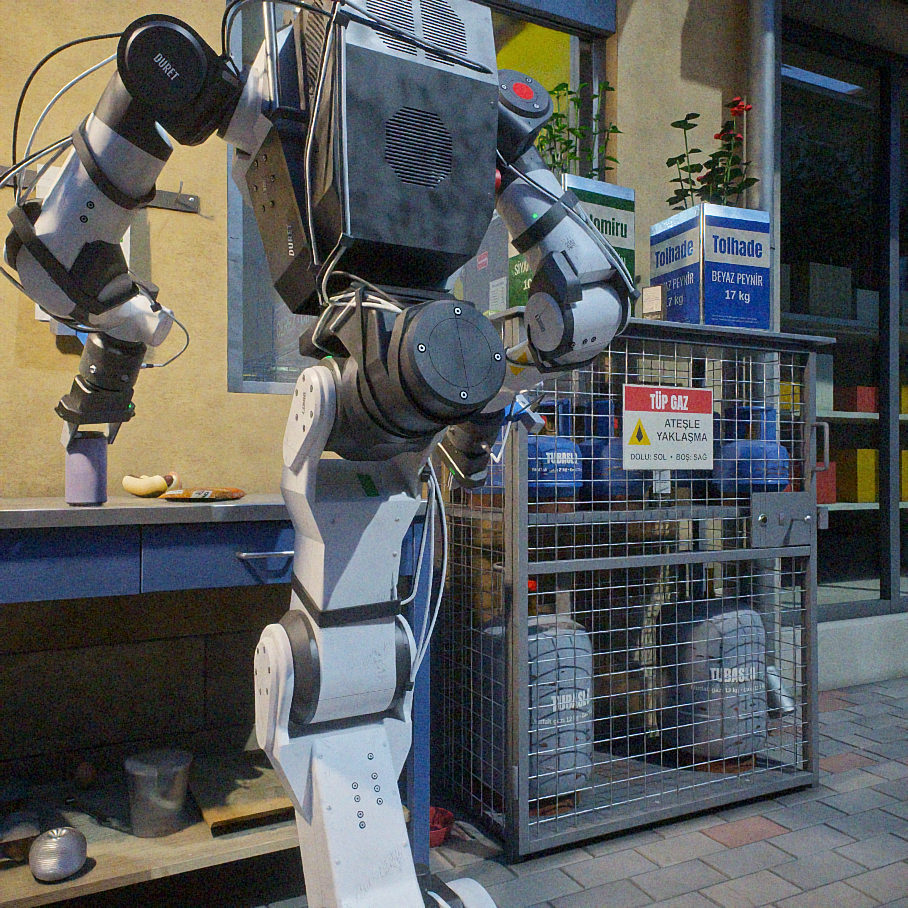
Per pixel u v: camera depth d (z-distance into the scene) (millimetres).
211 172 1975
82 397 1296
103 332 1261
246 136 943
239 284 2060
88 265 952
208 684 1959
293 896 1642
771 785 2087
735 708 2161
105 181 911
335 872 941
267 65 881
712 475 2260
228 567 1443
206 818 1536
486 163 913
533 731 1778
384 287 882
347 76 826
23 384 1789
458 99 890
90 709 1843
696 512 2021
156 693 1906
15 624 1779
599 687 2400
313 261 881
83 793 1714
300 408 933
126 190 934
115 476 1872
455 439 1358
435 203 884
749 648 2177
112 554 1361
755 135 2674
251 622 2010
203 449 1961
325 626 984
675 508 2063
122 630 1876
